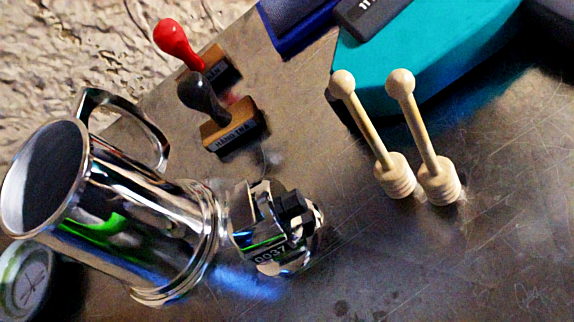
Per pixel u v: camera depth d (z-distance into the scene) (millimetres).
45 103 464
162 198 322
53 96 461
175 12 433
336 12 312
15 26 398
